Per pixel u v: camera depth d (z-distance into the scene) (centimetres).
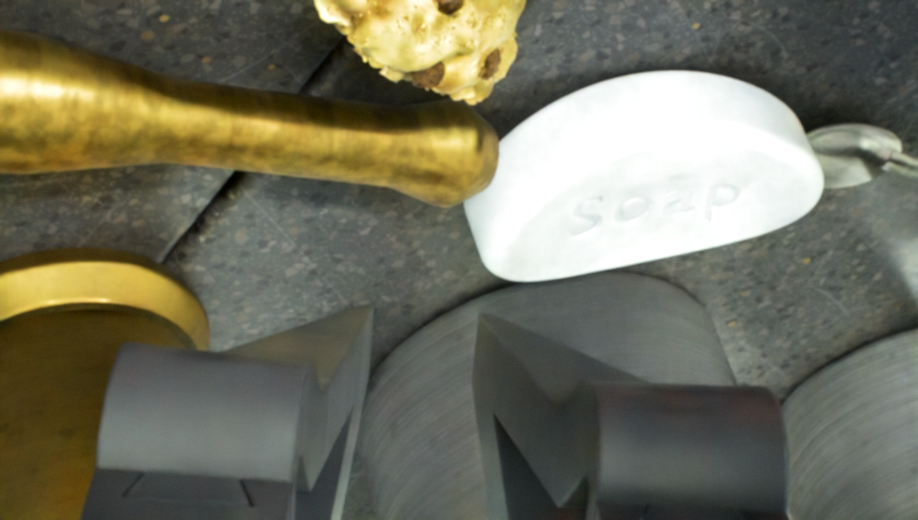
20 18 46.4
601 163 52.0
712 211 55.0
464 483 57.6
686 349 60.1
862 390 67.2
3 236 52.4
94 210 52.5
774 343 66.6
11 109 44.5
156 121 46.8
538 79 53.0
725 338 65.5
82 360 51.4
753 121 53.2
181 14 47.7
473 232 53.6
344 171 50.0
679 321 60.7
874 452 66.1
